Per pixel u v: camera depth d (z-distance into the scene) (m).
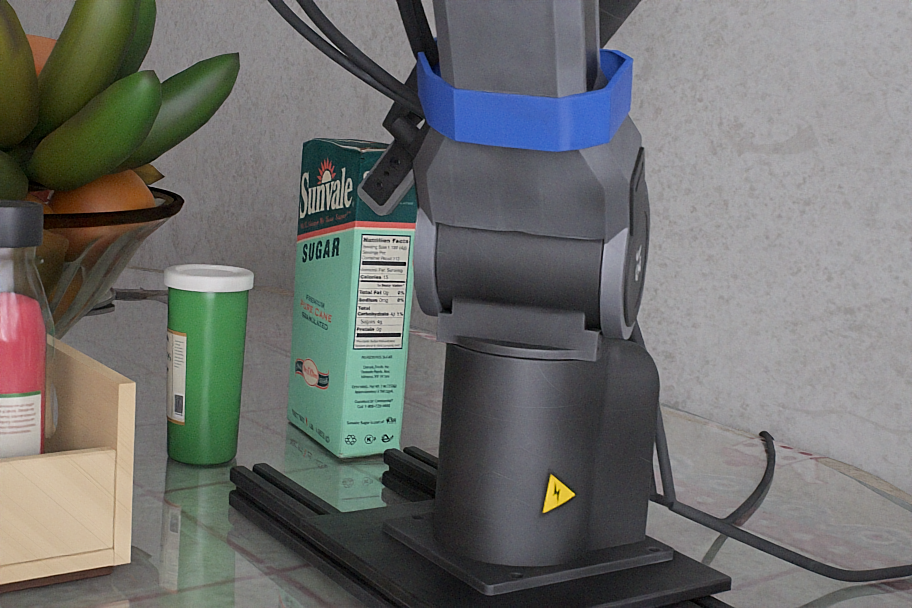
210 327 0.668
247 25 1.408
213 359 0.672
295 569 0.562
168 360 0.682
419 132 0.631
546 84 0.422
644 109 0.958
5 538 0.488
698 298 0.926
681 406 0.944
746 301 0.892
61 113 0.687
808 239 0.850
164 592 0.527
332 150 0.716
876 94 0.805
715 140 0.907
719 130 0.904
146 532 0.594
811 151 0.845
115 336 1.022
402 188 0.670
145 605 0.513
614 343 0.520
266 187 1.393
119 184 0.732
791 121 0.856
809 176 0.847
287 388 0.891
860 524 0.681
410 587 0.470
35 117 0.657
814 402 0.852
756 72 0.876
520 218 0.464
